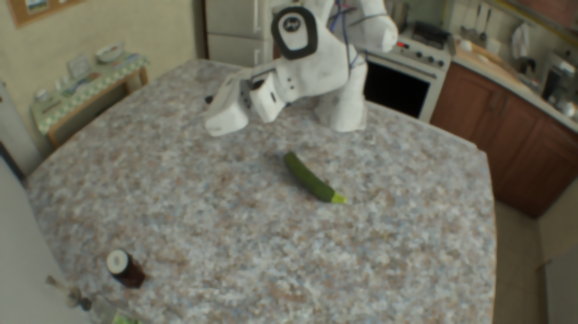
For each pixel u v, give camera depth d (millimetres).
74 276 383
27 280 197
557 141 953
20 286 168
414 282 458
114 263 363
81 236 465
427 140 829
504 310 893
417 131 864
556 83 832
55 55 957
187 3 1767
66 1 843
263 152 736
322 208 603
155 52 1742
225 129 444
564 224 944
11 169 479
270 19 1606
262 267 485
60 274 356
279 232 550
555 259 854
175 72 1140
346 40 637
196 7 1878
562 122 859
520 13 1036
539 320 773
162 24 1662
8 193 342
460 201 626
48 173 598
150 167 665
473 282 438
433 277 462
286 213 588
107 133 773
